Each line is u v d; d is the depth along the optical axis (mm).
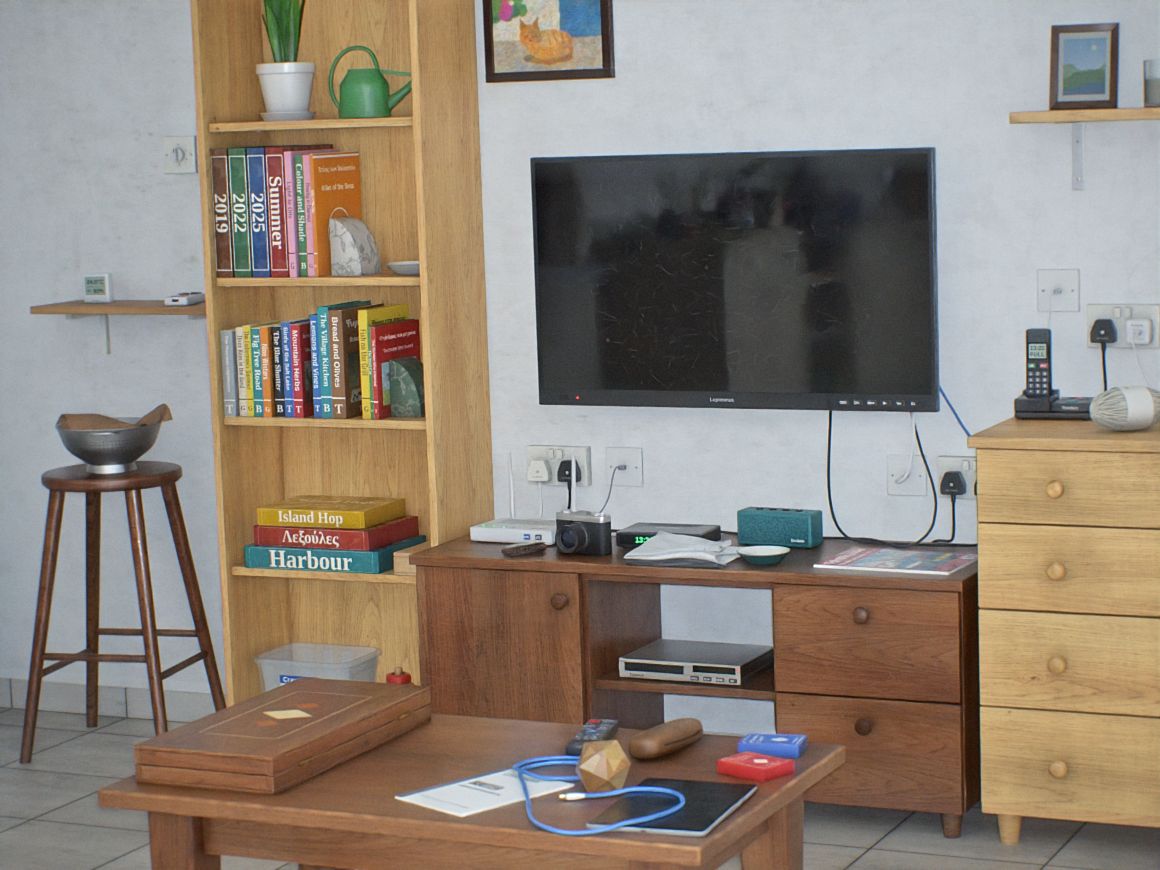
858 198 5309
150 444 5963
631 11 5580
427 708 4187
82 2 6169
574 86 5659
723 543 5342
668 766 3860
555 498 5808
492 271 5802
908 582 5010
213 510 6198
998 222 5300
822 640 5112
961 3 5274
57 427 5984
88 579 6176
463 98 5684
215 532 6204
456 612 5452
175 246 6147
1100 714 4891
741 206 5418
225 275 5789
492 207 5781
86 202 6238
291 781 3814
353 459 5993
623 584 5500
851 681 5097
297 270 5716
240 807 3738
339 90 5884
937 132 5329
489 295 5813
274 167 5700
